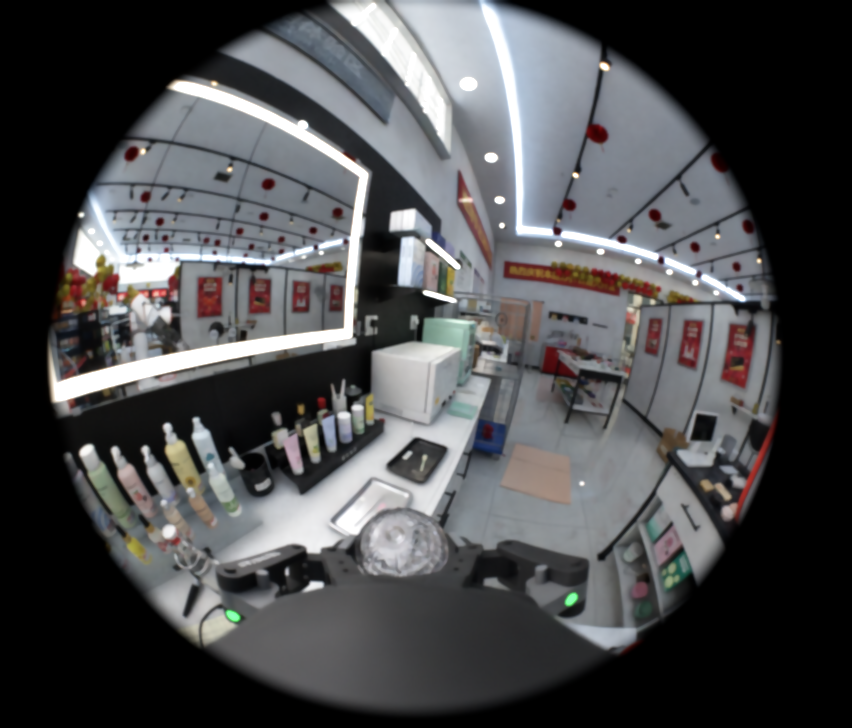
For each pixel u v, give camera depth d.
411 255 0.795
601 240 3.637
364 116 0.542
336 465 0.560
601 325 4.530
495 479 1.559
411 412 0.892
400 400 0.905
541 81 0.600
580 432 2.213
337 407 0.687
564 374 4.790
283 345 0.535
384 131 0.683
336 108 0.415
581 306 4.731
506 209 3.416
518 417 2.705
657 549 0.263
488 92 0.883
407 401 0.891
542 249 4.912
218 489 0.246
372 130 0.619
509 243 5.280
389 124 0.690
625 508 0.906
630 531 0.508
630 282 3.874
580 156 1.452
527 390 3.796
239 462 0.352
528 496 1.324
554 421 2.557
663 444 1.347
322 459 0.538
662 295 3.371
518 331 5.589
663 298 3.369
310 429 0.504
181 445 0.230
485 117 1.249
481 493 1.408
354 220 0.678
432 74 0.740
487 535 1.016
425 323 1.413
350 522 0.384
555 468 1.601
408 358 0.855
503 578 0.063
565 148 1.445
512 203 3.122
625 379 4.310
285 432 0.491
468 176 2.142
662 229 1.839
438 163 1.293
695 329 1.215
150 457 0.162
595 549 0.686
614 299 4.223
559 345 4.815
